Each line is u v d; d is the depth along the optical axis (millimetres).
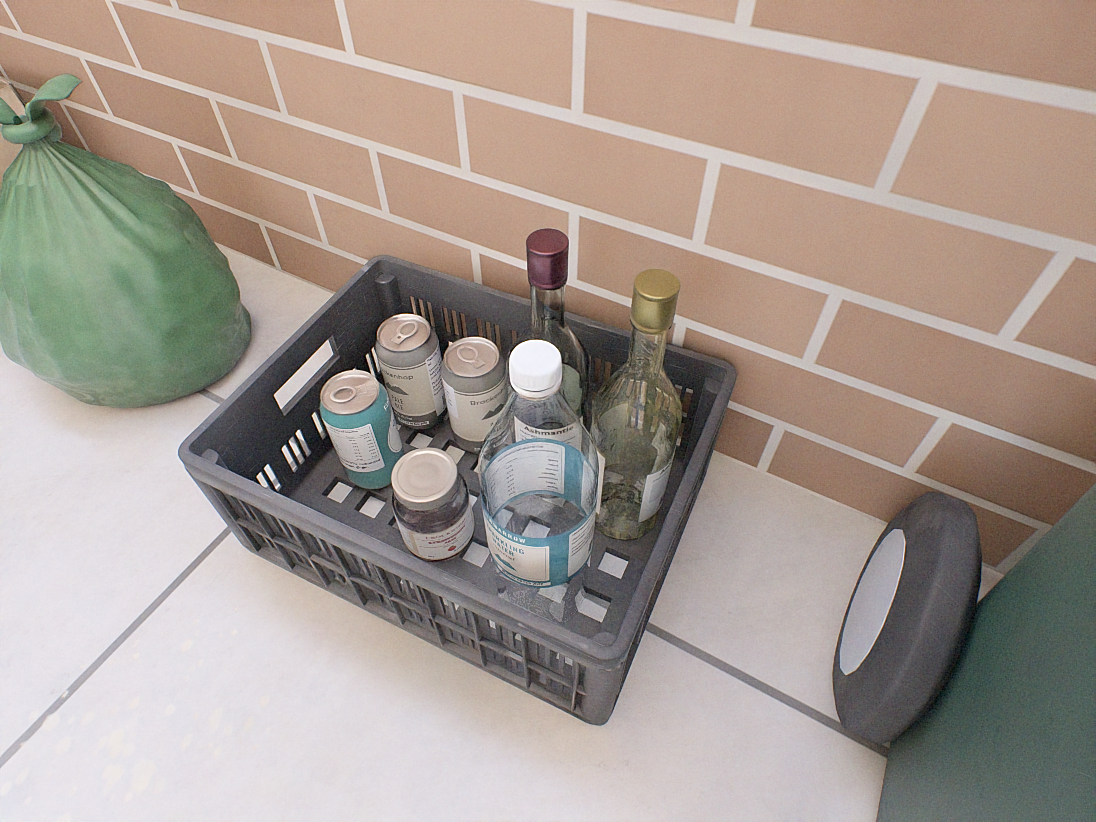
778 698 578
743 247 547
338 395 626
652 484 587
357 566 559
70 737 566
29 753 559
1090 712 277
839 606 630
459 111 601
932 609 432
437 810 528
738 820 520
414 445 760
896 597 467
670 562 636
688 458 690
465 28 540
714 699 578
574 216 616
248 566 666
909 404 569
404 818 524
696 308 617
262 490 522
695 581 649
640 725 566
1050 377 490
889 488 647
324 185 775
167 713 578
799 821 519
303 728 568
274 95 713
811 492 709
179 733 567
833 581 646
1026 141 399
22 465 751
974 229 447
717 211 537
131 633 624
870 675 462
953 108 406
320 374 686
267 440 640
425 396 710
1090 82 365
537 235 493
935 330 511
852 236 494
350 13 588
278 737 564
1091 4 344
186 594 648
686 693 582
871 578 547
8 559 675
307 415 685
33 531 696
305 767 549
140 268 685
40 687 593
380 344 667
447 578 472
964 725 396
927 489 624
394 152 679
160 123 862
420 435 770
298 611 635
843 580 647
